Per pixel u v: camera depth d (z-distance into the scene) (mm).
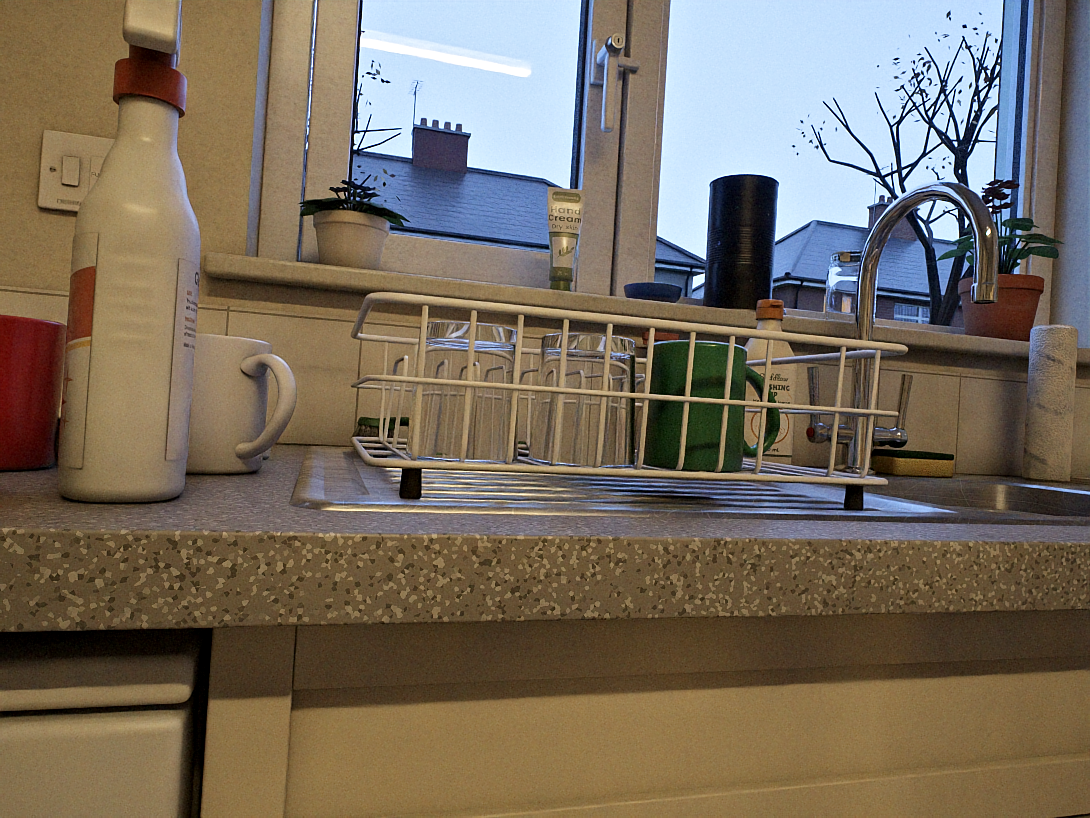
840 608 393
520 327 473
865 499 637
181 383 381
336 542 321
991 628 470
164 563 303
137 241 361
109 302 357
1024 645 478
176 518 333
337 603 322
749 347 951
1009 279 1212
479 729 386
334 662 358
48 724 314
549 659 389
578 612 352
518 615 344
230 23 882
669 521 422
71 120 836
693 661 412
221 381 514
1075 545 439
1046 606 433
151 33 364
